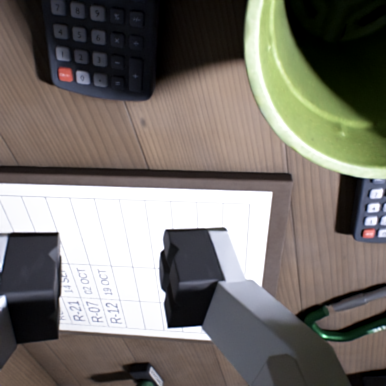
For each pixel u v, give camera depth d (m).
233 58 0.243
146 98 0.252
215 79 0.253
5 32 0.248
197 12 0.229
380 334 0.407
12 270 0.071
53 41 0.234
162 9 0.229
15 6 0.237
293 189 0.302
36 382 0.512
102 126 0.284
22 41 0.250
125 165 0.304
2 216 0.336
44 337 0.079
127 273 0.367
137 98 0.252
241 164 0.292
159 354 0.479
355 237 0.310
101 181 0.301
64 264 0.368
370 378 0.447
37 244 0.077
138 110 0.273
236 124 0.272
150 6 0.216
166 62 0.249
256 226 0.313
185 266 0.079
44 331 0.078
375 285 0.361
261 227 0.314
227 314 0.079
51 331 0.078
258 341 0.074
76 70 0.245
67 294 0.398
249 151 0.284
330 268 0.353
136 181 0.297
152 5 0.216
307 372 0.065
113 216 0.323
